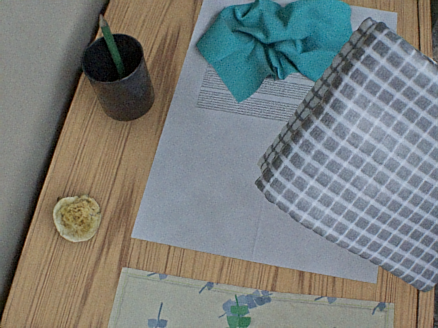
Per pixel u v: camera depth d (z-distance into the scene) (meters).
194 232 0.608
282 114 0.673
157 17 0.758
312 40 0.704
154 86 0.702
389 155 0.332
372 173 0.336
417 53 0.302
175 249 0.600
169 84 0.703
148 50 0.731
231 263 0.590
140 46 0.615
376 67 0.310
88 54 0.624
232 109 0.680
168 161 0.651
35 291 0.584
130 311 0.569
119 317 0.567
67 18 0.707
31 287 0.587
